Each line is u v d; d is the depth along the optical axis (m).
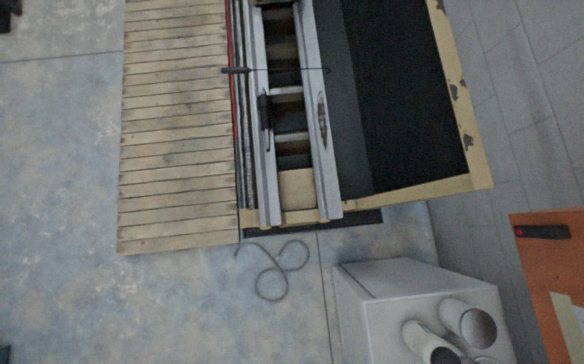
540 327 0.666
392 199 0.817
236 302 1.701
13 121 1.972
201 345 1.648
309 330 1.664
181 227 1.712
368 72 1.245
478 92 1.234
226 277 1.733
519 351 1.158
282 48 1.216
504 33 1.060
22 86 2.034
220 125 1.861
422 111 0.797
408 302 0.924
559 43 0.858
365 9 1.194
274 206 0.957
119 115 1.980
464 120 0.590
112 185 1.866
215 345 1.648
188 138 1.841
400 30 0.881
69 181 1.874
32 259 1.762
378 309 0.920
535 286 0.668
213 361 1.629
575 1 0.800
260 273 1.725
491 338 0.772
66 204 1.839
